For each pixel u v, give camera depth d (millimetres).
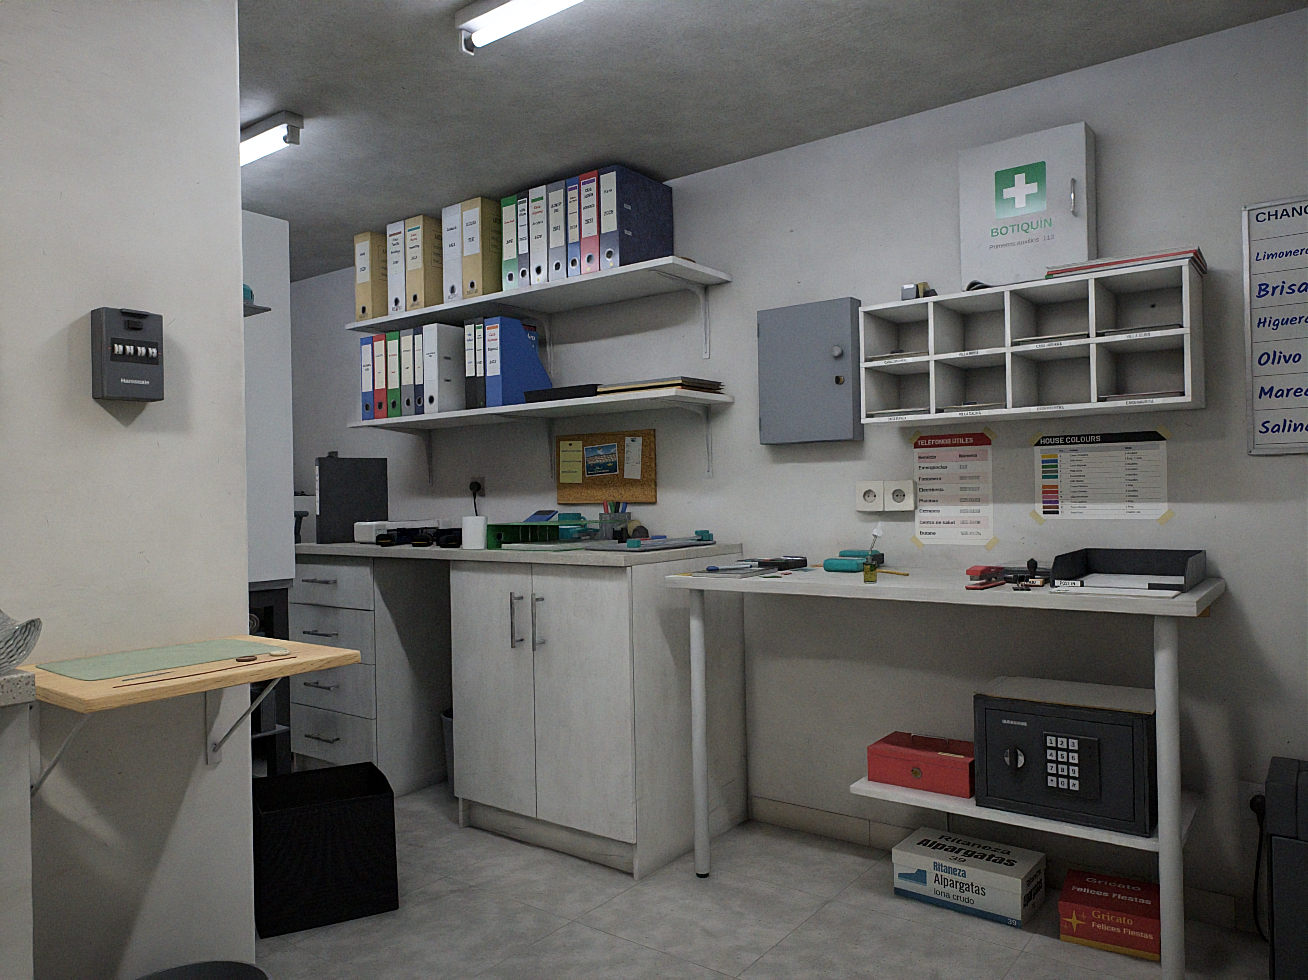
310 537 3943
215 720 1491
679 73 2271
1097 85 2267
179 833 1447
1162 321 2181
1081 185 2188
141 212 1418
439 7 1943
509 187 3085
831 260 2699
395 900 2291
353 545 3209
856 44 2141
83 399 1348
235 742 1522
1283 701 2051
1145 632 2215
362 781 2559
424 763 3256
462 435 3664
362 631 3114
